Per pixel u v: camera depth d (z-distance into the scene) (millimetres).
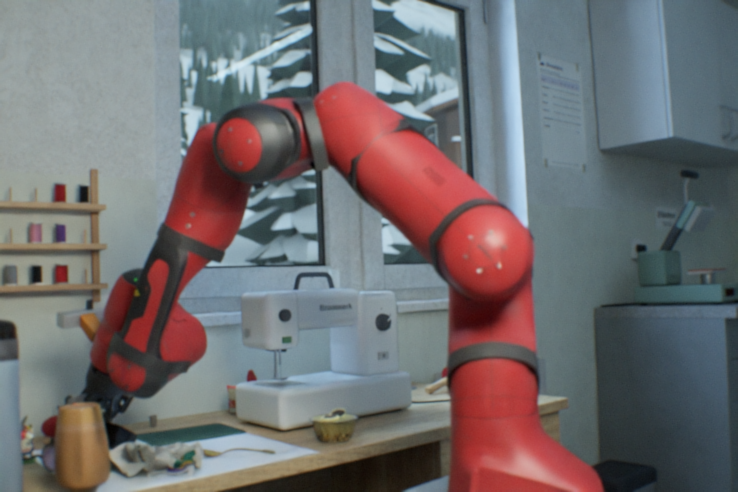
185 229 1029
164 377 1071
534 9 2710
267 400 1467
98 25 1638
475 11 2659
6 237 1488
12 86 1510
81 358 1575
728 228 3693
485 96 2664
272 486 1629
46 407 1520
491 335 879
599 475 2463
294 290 1541
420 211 868
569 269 2749
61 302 1554
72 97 1592
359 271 2261
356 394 1549
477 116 2628
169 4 1876
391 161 887
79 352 1573
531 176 2630
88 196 1557
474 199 832
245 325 1531
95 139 1622
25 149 1522
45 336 1528
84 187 1550
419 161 885
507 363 855
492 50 2715
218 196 1019
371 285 2262
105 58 1645
